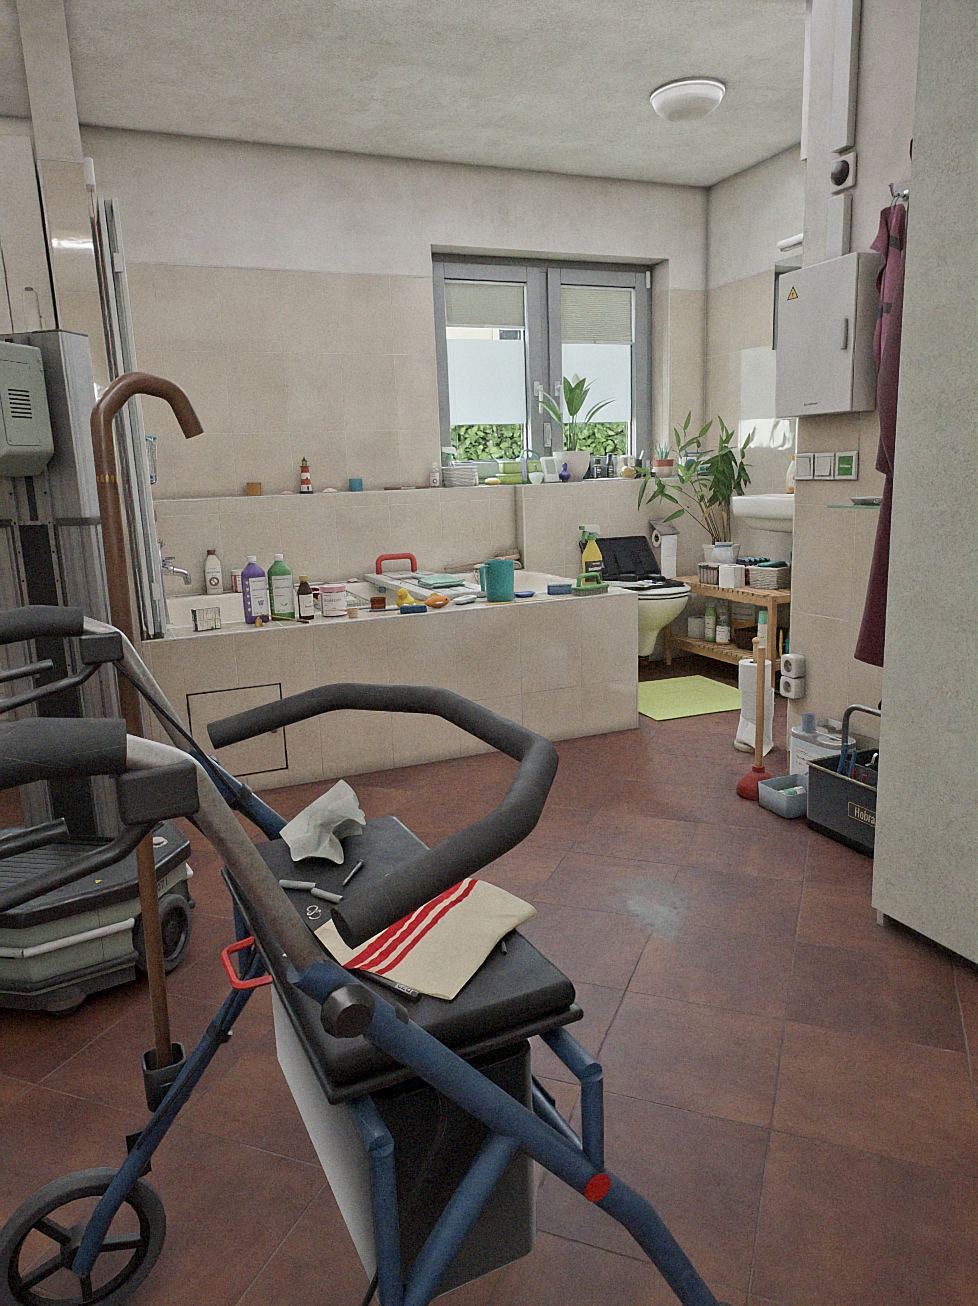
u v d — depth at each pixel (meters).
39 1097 1.566
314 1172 1.373
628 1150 1.392
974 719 1.719
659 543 4.592
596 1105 0.713
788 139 4.016
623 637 3.507
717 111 3.661
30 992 1.732
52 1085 1.595
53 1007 1.763
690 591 4.434
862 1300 1.136
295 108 3.470
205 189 3.766
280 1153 1.414
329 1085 0.673
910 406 1.772
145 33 2.856
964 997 1.751
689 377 4.827
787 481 4.199
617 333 4.794
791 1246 1.215
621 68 3.229
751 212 4.399
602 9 2.808
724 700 3.940
